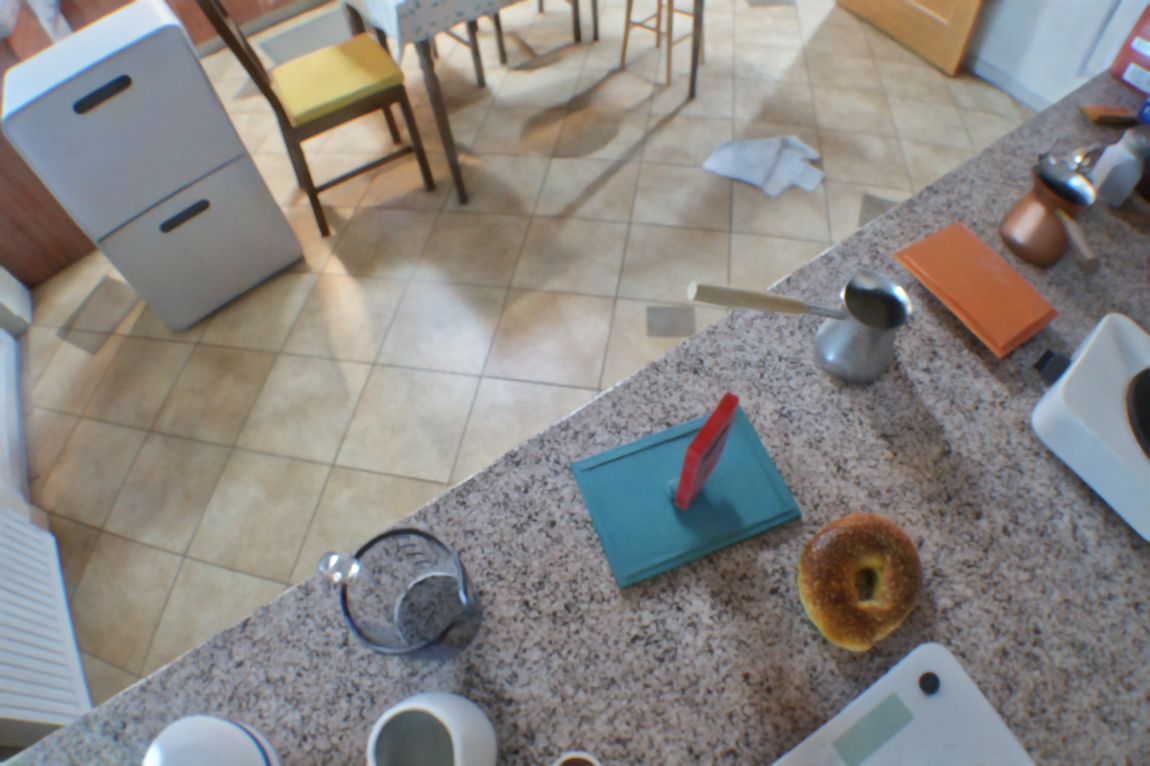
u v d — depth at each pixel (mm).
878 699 370
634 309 1738
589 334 1701
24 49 1589
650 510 467
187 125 1410
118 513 1491
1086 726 349
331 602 450
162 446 1599
